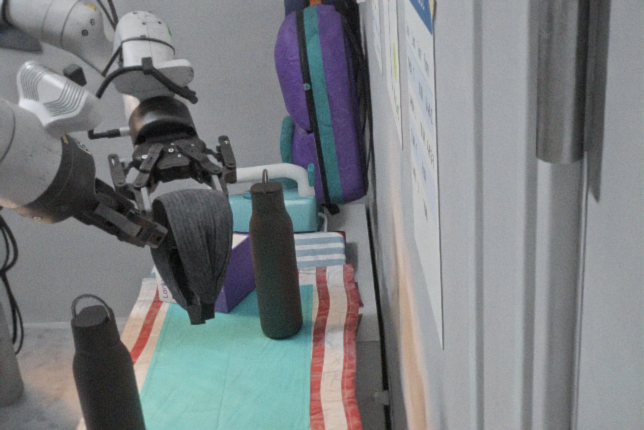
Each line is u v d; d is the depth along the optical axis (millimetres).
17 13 1100
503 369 306
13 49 2686
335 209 2687
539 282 252
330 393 1236
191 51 2685
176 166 937
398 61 901
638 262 189
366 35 1898
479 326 319
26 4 1094
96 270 3000
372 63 1664
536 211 246
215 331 1421
